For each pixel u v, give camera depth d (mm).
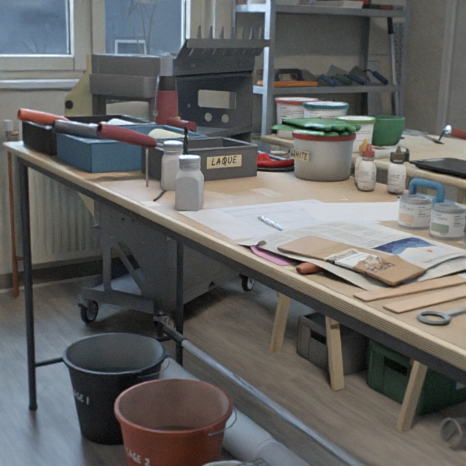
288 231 1245
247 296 3422
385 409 2420
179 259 2518
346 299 974
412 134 2792
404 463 2117
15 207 3342
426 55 4187
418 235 1295
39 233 3311
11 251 3374
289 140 2567
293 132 1765
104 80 2713
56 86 3294
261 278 1183
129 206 1503
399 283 1040
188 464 1827
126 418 1957
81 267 3565
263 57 3847
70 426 2267
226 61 2984
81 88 2834
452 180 1958
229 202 1507
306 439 2229
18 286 3342
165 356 2202
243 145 1816
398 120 2441
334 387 2527
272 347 2816
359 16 3957
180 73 2714
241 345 2885
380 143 2465
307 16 3934
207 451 1845
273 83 3535
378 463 2114
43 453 2119
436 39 4116
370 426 2313
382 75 4281
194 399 2041
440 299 969
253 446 2011
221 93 3763
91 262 3587
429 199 1333
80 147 1813
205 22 3736
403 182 1617
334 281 1042
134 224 2846
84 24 3397
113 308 3232
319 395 2503
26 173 2187
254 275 1199
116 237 2897
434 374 2367
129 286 3125
